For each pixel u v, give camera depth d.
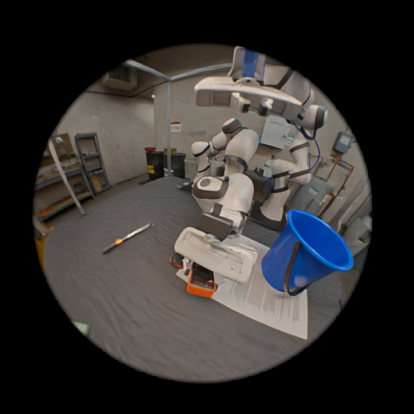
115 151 2.303
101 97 1.302
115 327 0.189
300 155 0.420
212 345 0.197
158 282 0.339
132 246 0.442
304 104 0.227
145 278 0.341
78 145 1.313
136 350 0.157
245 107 0.111
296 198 1.242
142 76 1.421
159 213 0.657
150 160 2.051
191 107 1.538
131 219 0.582
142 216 0.616
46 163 0.989
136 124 2.428
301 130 0.369
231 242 0.532
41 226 0.309
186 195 0.875
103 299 0.241
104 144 1.957
